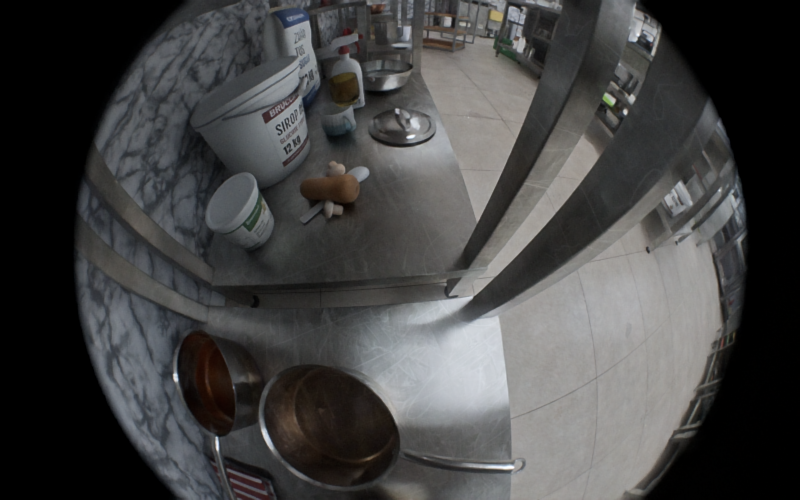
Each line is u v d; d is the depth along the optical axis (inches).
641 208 2.97
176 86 6.58
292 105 14.21
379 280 15.37
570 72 3.41
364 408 11.32
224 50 10.77
